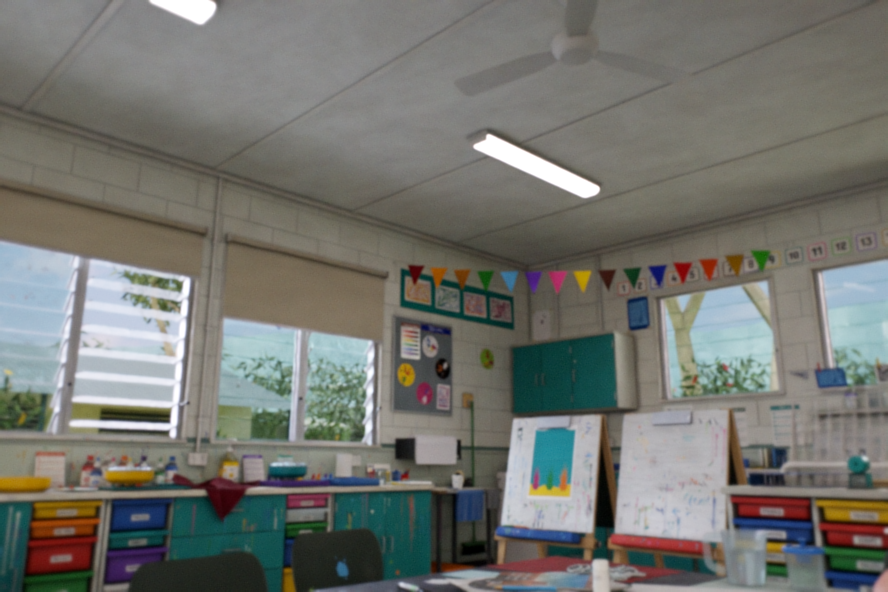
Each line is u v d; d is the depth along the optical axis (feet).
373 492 15.647
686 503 11.383
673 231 20.322
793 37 11.100
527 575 5.184
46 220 13.555
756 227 18.712
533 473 13.430
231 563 5.009
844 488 9.081
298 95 12.972
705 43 11.314
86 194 14.227
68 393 13.523
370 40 11.278
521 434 13.981
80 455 13.356
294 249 17.531
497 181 16.862
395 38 11.222
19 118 13.582
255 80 12.472
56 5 10.454
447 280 21.201
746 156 15.389
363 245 19.123
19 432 12.953
